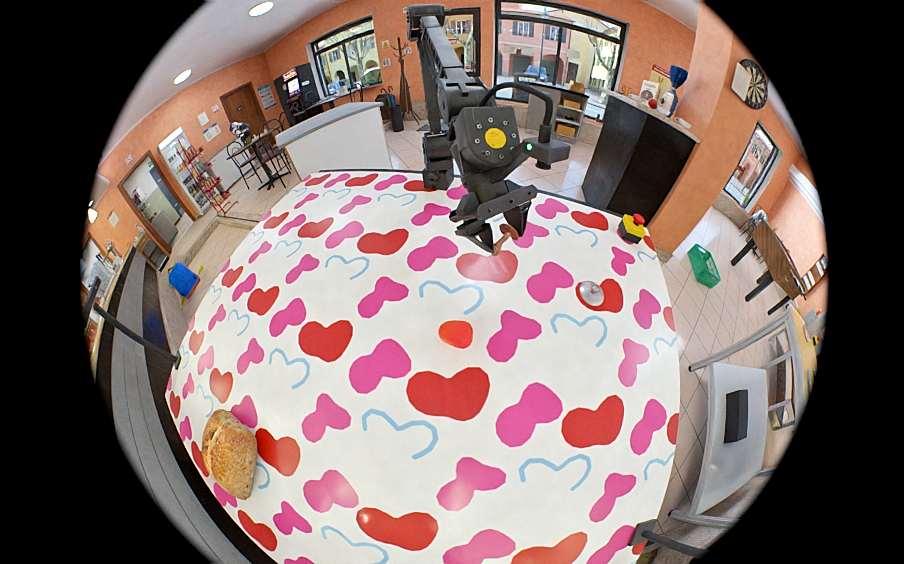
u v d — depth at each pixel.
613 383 0.316
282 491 0.192
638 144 0.829
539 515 0.194
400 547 0.162
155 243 1.254
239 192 2.349
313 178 0.827
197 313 0.420
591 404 0.301
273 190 2.046
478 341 0.388
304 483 0.217
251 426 0.262
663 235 1.173
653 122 0.667
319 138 1.162
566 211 0.598
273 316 0.422
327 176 0.815
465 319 0.414
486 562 0.140
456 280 0.466
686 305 1.088
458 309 0.427
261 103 2.701
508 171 0.232
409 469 0.259
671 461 0.183
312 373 0.350
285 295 0.457
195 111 1.165
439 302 0.437
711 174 0.604
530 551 0.146
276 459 0.233
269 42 1.480
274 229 0.626
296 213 0.666
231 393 0.296
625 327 0.379
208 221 2.009
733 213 1.869
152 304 0.618
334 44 2.130
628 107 0.843
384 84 2.884
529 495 0.221
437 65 0.247
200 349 0.346
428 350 0.381
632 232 0.495
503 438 0.287
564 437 0.275
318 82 2.899
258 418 0.277
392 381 0.349
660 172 0.878
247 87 2.094
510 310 0.421
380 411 0.317
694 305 1.076
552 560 0.122
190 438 0.172
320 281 0.478
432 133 0.507
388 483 0.242
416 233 0.554
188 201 1.957
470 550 0.161
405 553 0.153
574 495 0.206
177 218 2.666
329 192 0.723
